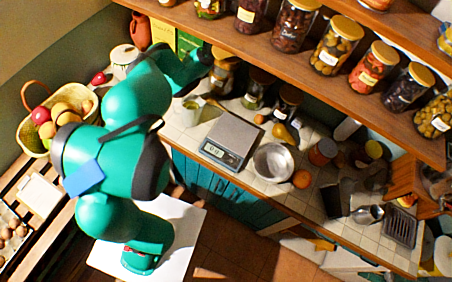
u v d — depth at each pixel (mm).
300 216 977
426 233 1148
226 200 1473
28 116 859
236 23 845
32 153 789
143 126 408
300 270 1653
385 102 772
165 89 482
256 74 1048
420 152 704
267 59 809
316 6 672
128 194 372
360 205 1032
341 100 763
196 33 845
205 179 1369
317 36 897
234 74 1089
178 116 1145
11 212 823
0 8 604
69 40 931
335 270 1513
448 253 1107
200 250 1652
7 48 695
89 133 372
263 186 1026
